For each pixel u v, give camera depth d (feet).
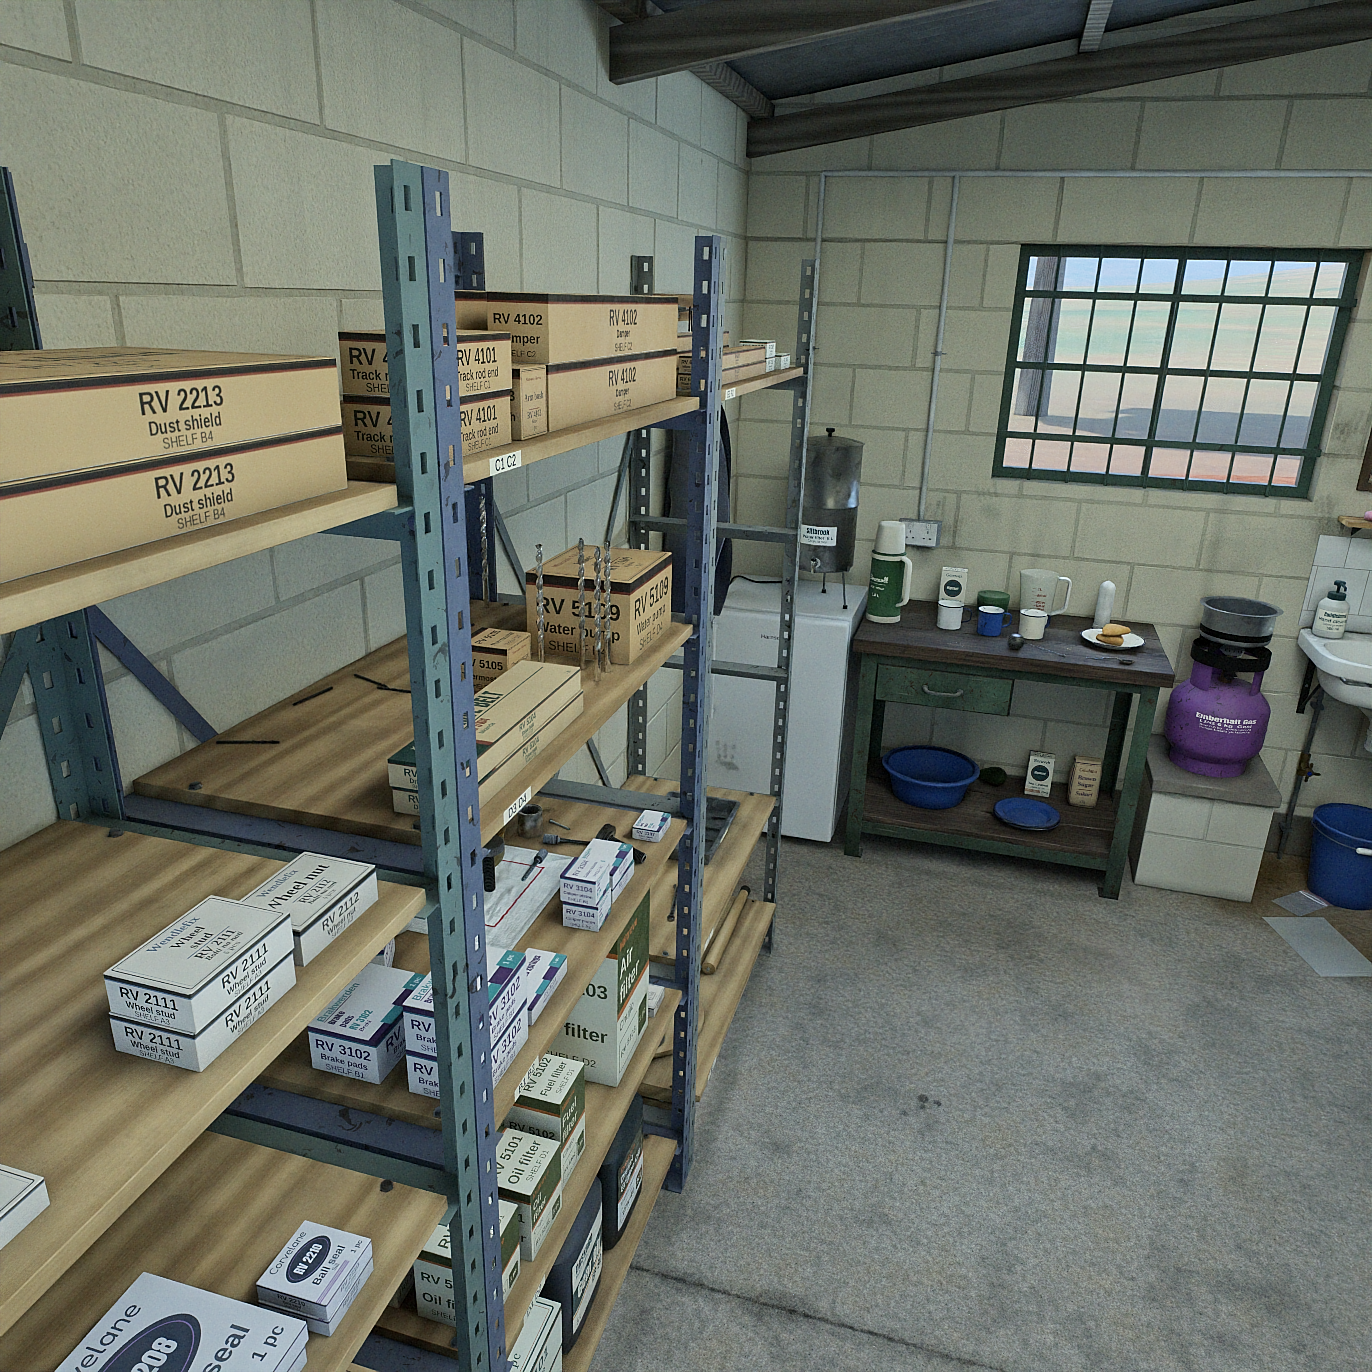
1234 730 10.754
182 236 3.836
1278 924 10.821
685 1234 7.036
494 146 5.962
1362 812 11.475
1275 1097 8.430
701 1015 8.164
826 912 10.787
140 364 2.190
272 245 4.300
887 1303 6.595
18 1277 1.933
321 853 3.526
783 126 10.989
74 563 1.926
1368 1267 6.948
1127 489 11.391
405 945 5.048
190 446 2.172
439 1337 4.487
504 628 5.728
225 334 4.105
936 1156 7.743
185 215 3.837
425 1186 3.770
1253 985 9.827
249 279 4.196
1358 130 9.801
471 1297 3.886
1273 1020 9.348
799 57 9.500
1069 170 10.501
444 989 3.564
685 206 9.428
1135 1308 6.613
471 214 5.813
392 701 4.672
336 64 4.547
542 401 3.805
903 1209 7.282
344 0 4.545
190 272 3.894
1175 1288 6.756
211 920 2.643
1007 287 11.064
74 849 3.384
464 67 5.556
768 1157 7.688
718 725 11.786
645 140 8.259
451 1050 3.456
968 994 9.573
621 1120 5.746
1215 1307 6.636
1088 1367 6.235
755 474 12.496
